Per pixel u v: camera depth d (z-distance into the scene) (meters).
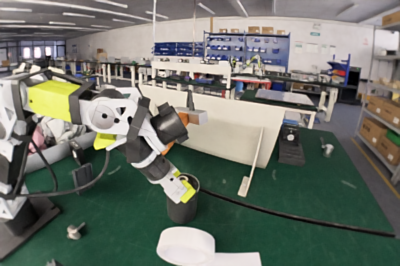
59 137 0.553
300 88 4.473
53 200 0.318
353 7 2.491
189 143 0.634
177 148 0.675
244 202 0.384
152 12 5.544
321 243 0.212
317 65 4.435
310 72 4.596
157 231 0.295
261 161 0.485
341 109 3.201
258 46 5.088
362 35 3.436
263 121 0.373
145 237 0.276
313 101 3.980
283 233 0.265
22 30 6.139
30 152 0.431
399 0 1.519
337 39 3.932
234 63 3.032
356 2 2.261
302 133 0.765
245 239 0.268
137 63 4.804
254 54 5.205
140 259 0.222
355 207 0.268
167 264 0.217
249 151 0.479
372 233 0.190
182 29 6.861
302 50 4.632
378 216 0.215
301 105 1.352
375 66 3.327
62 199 0.331
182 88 4.437
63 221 0.267
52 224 0.249
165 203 0.385
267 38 4.886
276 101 1.491
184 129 0.246
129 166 0.533
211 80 2.004
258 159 0.485
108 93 0.224
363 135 1.633
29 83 0.188
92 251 0.217
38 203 0.285
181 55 7.072
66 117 0.193
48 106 0.183
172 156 0.615
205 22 6.277
